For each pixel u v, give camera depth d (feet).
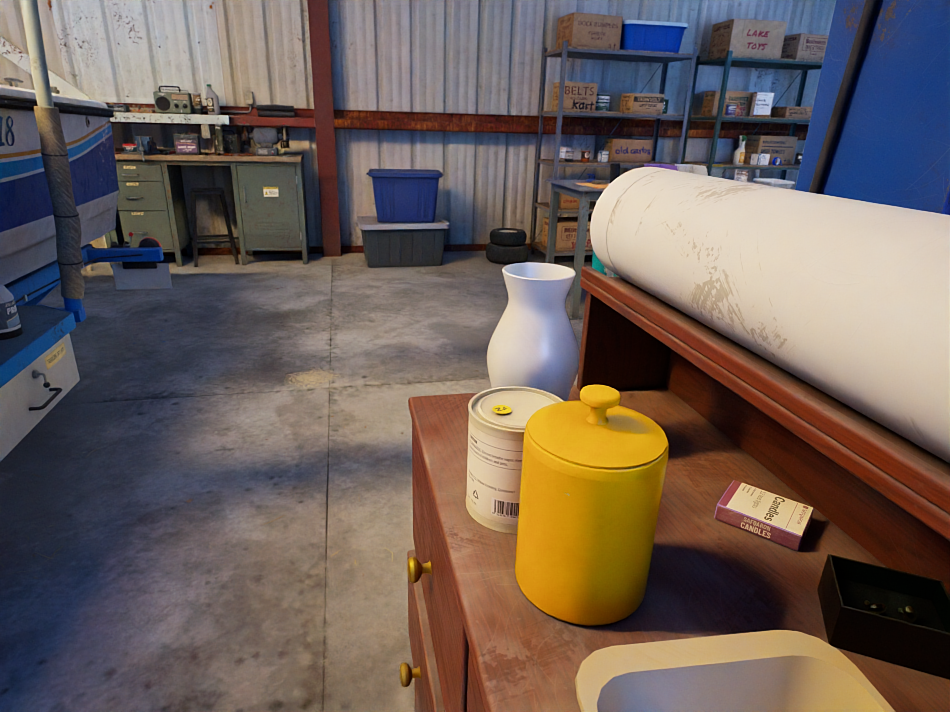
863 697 1.347
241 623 4.999
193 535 6.025
